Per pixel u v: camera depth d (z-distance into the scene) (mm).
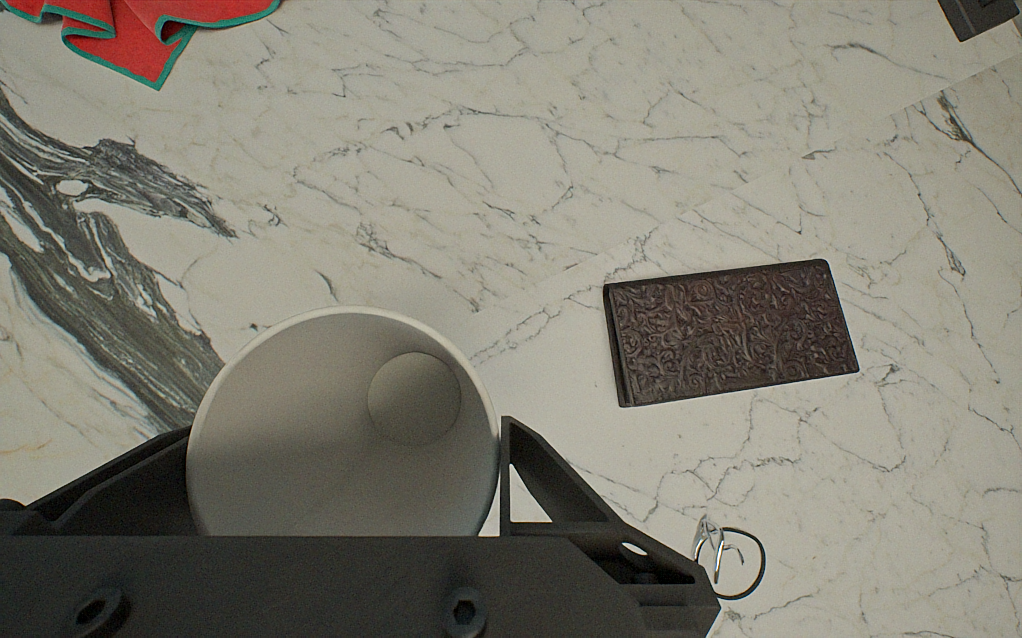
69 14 273
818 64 354
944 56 369
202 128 294
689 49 342
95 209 281
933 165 357
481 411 119
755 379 293
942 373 340
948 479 333
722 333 298
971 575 327
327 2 312
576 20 333
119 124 288
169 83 294
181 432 105
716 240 329
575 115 325
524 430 105
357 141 305
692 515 307
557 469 96
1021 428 344
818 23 357
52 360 270
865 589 317
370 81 310
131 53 292
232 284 287
